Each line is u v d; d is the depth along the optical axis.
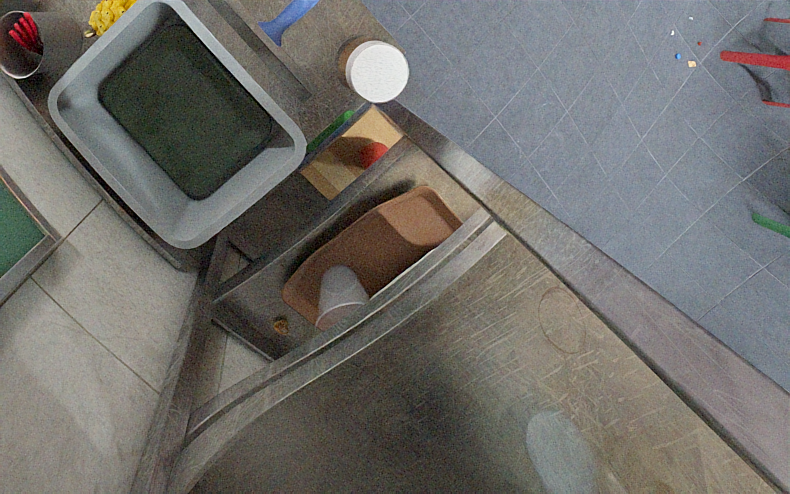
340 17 0.673
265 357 0.518
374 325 0.276
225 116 0.645
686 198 1.530
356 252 0.556
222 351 0.468
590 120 1.542
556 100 1.546
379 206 0.542
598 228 1.522
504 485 0.297
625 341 0.141
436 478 0.297
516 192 0.270
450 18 1.556
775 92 1.552
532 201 0.247
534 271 0.305
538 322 0.303
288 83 0.662
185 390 0.333
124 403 0.304
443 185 0.565
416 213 0.559
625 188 1.530
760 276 1.519
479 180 0.322
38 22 0.548
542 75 1.549
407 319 0.260
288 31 0.672
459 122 1.541
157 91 0.646
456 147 0.398
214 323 0.516
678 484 0.299
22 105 0.574
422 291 0.277
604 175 1.532
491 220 0.307
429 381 0.300
